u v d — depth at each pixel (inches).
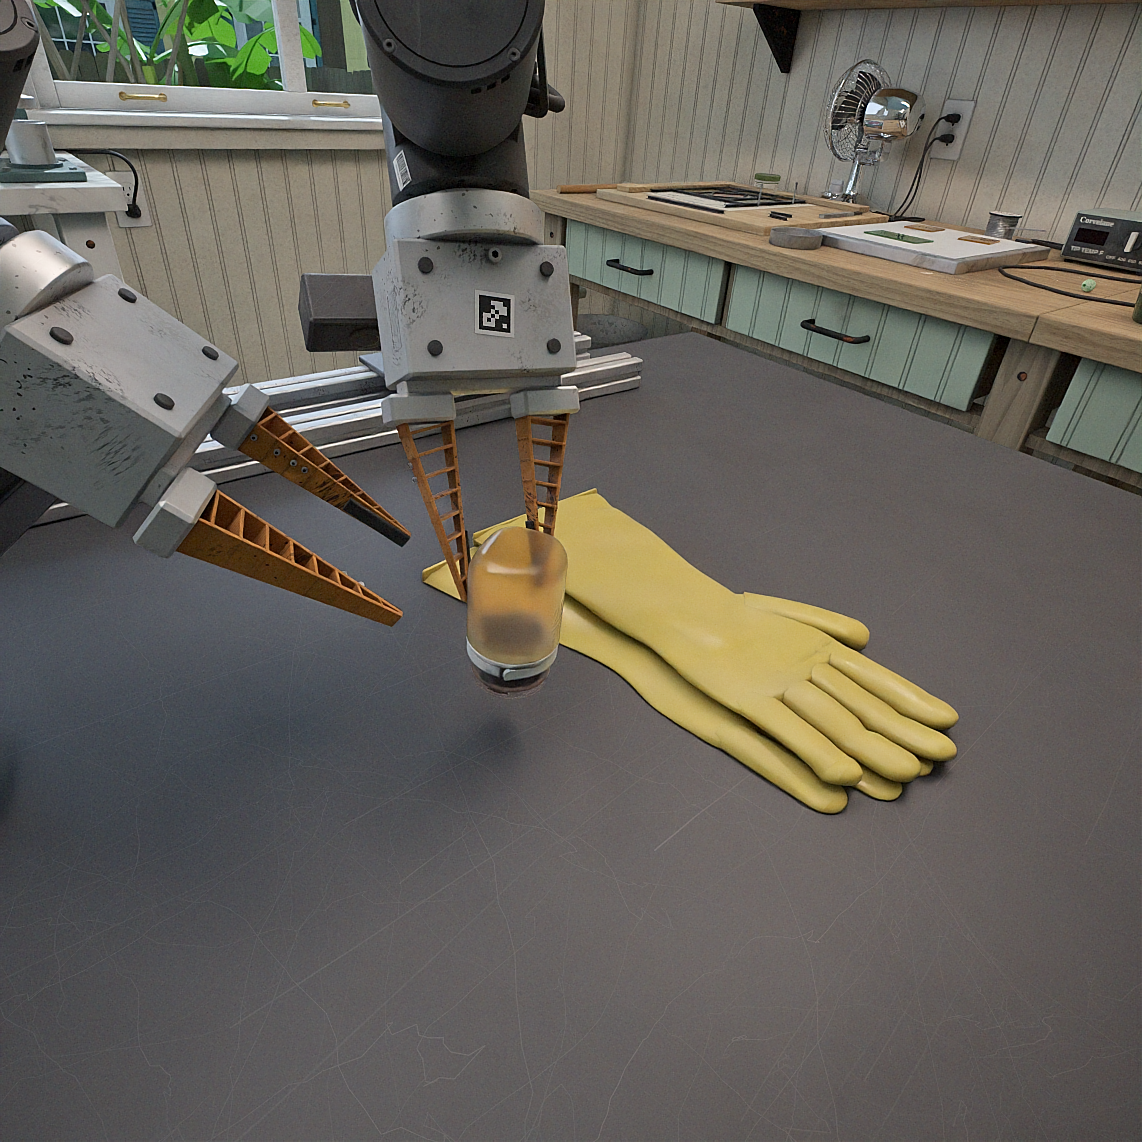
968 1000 10.39
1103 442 38.87
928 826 12.85
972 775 13.89
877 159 64.44
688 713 14.61
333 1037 9.53
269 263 74.82
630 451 25.21
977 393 45.16
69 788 12.48
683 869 11.87
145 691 14.46
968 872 12.13
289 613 16.76
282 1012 9.74
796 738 13.53
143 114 61.39
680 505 22.17
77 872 11.22
